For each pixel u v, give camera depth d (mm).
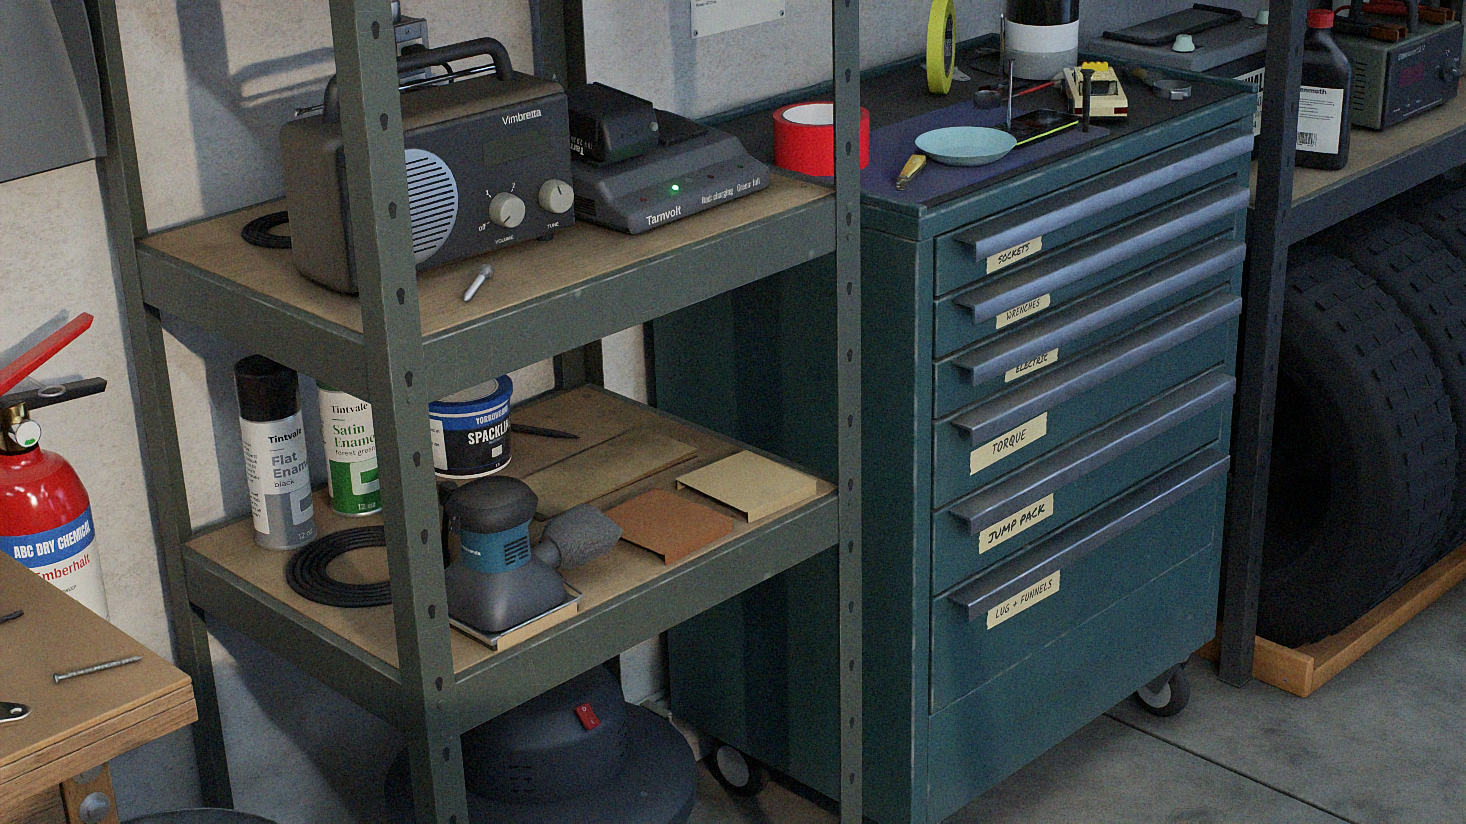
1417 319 3038
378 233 1722
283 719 2431
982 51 2905
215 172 2168
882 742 2564
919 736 2530
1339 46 2930
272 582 2116
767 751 2736
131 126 2043
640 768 2332
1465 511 3099
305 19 2196
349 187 1730
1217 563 2958
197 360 2214
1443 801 2831
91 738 1433
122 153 2044
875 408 2392
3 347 2047
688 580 2124
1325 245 3112
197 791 2368
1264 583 3131
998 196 2342
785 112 2424
